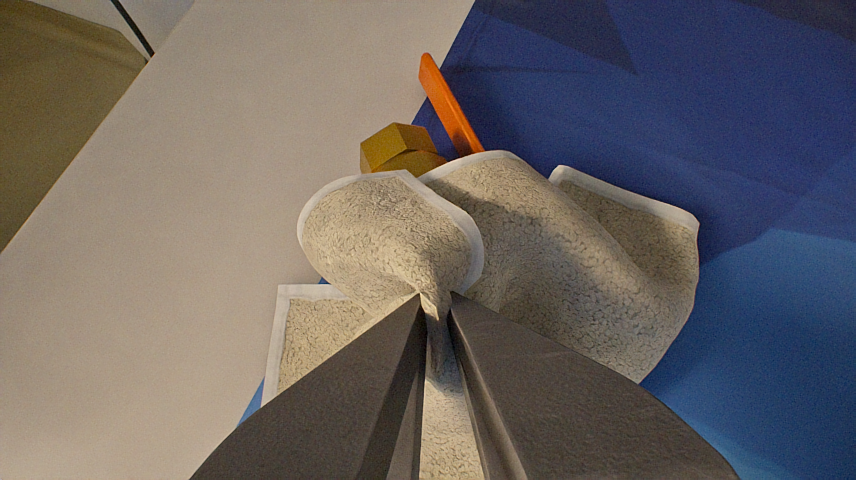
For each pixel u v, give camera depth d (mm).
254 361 179
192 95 231
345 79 220
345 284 139
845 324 153
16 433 183
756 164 176
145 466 171
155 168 218
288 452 63
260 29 240
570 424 62
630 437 57
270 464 60
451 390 119
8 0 1413
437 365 112
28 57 1425
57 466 176
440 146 199
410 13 229
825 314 155
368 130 208
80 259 207
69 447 178
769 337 155
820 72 185
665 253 162
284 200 202
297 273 189
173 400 178
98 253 206
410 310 111
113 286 199
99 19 1252
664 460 53
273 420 70
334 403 74
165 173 216
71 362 190
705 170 178
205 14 249
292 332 177
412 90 212
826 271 159
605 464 54
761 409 148
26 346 196
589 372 73
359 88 217
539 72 204
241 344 182
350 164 203
